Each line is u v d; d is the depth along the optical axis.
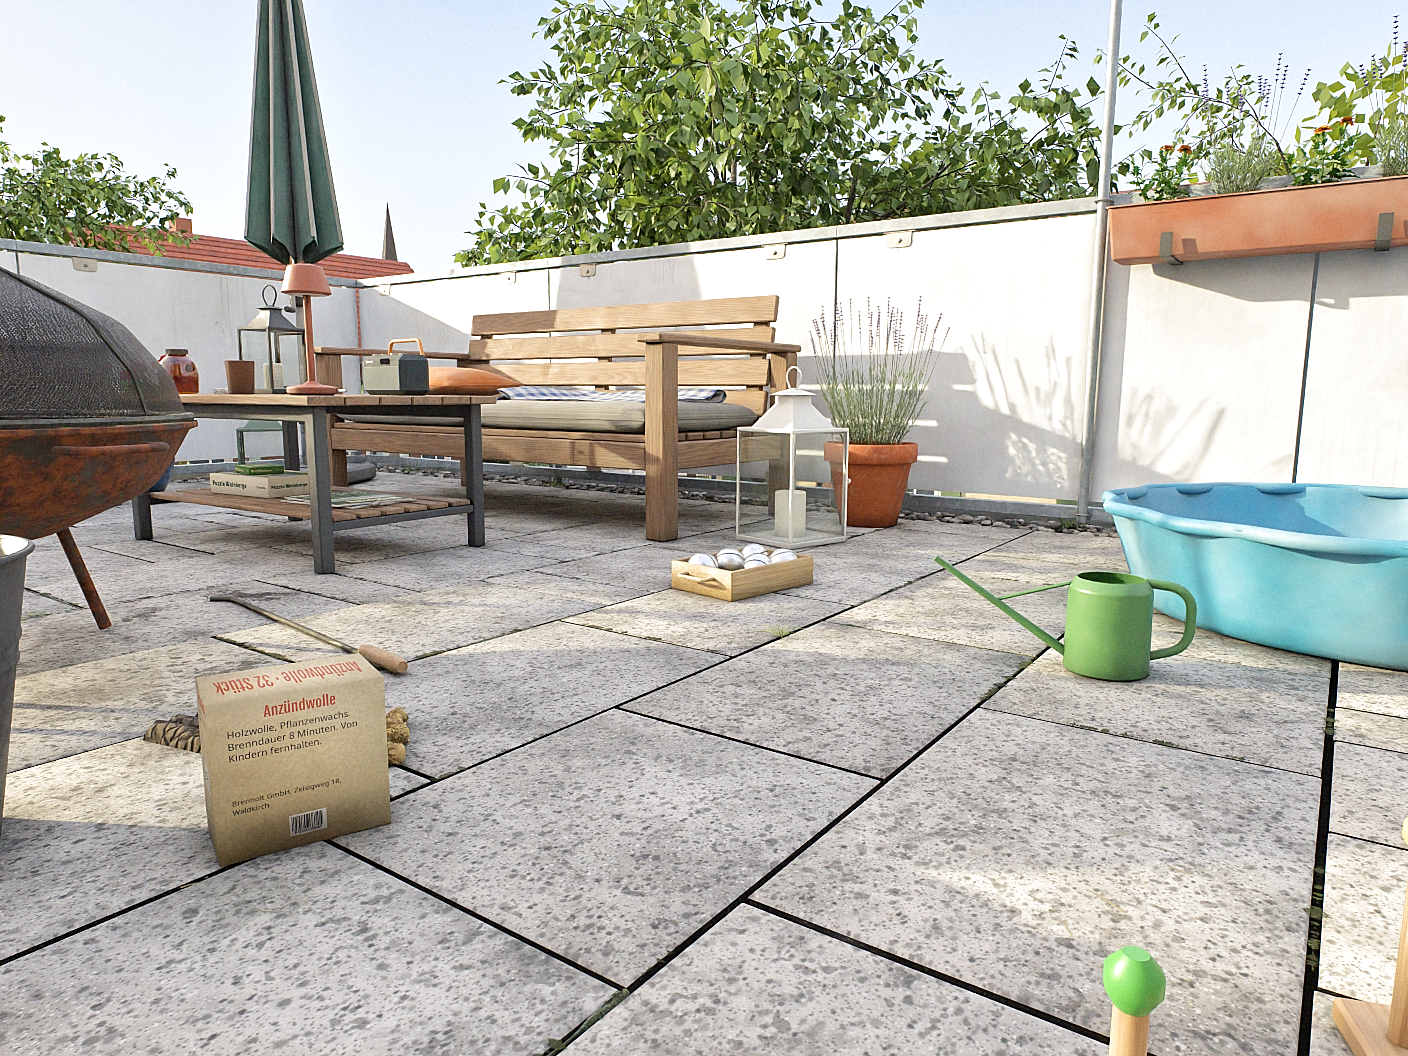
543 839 0.862
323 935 0.706
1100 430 2.797
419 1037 0.595
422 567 2.187
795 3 7.909
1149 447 2.723
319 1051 0.582
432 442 3.112
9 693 0.825
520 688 1.300
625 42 8.840
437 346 4.559
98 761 1.034
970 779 1.001
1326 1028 0.610
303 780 0.838
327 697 0.841
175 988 0.643
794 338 3.378
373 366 2.403
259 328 2.657
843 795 0.961
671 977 0.659
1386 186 2.180
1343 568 1.385
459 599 1.848
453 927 0.718
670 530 2.584
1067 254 2.792
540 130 8.664
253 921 0.724
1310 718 1.197
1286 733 1.144
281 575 2.088
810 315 3.328
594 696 1.267
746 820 0.903
